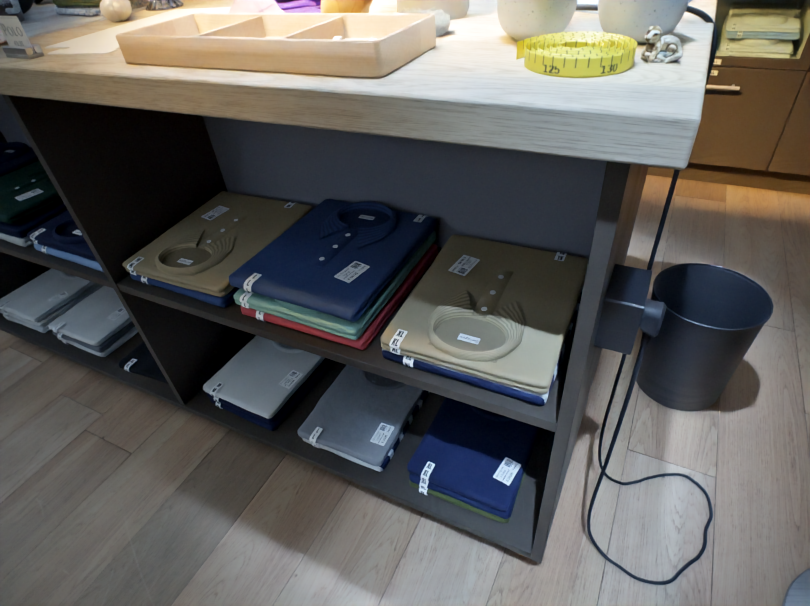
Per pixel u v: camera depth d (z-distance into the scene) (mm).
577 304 782
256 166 1099
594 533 1037
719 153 2026
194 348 1218
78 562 1068
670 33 517
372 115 448
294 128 986
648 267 747
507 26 521
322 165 1013
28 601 1012
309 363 1228
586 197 805
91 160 889
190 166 1082
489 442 1017
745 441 1176
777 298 1554
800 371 1325
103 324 1415
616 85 398
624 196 442
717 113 1944
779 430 1192
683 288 1272
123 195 959
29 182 1213
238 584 1010
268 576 1018
